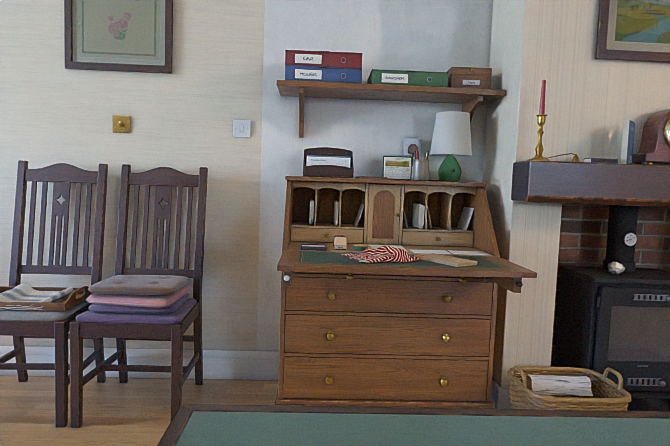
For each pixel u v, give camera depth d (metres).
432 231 2.425
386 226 2.410
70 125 2.535
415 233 2.422
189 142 2.566
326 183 2.385
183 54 2.530
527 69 2.190
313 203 2.409
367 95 2.458
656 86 2.219
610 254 2.490
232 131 2.571
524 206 2.238
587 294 2.336
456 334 2.166
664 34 2.192
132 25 2.499
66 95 2.523
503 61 2.395
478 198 2.386
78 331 2.056
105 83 2.526
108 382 2.560
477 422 0.710
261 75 2.555
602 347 2.285
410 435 0.666
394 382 2.172
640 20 2.183
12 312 2.069
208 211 2.598
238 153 2.581
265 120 2.573
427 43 2.576
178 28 2.519
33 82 2.511
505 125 2.344
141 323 2.069
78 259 2.590
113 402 2.337
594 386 2.300
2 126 2.522
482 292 2.156
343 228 2.406
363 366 2.160
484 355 2.179
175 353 2.073
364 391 2.169
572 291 2.471
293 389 2.155
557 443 0.659
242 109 2.564
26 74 2.507
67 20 2.471
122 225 2.464
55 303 2.086
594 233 2.657
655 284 2.278
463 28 2.578
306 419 0.700
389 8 2.555
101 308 2.072
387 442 0.646
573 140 2.223
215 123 2.564
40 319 2.051
